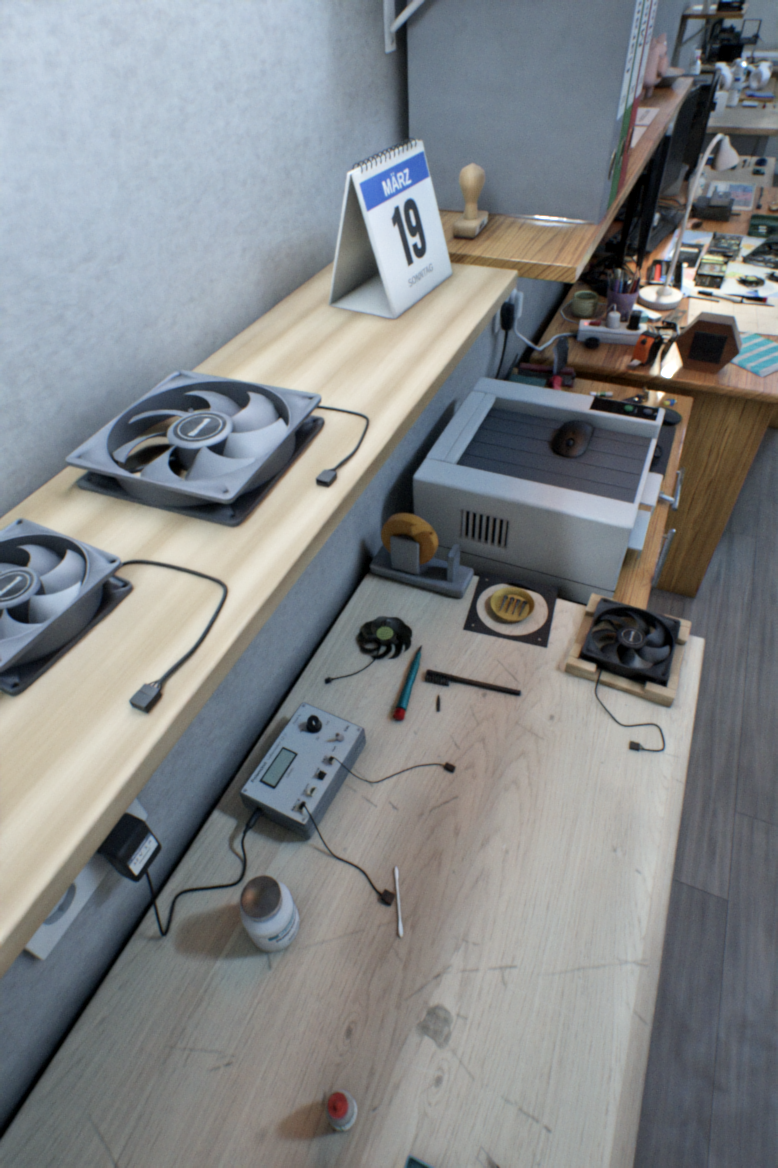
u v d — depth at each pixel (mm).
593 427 1214
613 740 893
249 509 457
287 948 729
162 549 436
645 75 1338
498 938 727
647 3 756
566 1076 639
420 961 714
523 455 1187
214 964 721
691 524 1921
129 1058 664
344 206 621
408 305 685
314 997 695
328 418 543
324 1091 638
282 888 711
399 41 809
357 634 1046
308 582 971
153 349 564
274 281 699
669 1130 1190
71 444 510
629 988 688
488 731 912
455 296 706
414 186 672
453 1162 598
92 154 462
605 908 744
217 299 623
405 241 669
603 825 811
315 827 792
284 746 861
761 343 1744
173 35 499
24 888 284
